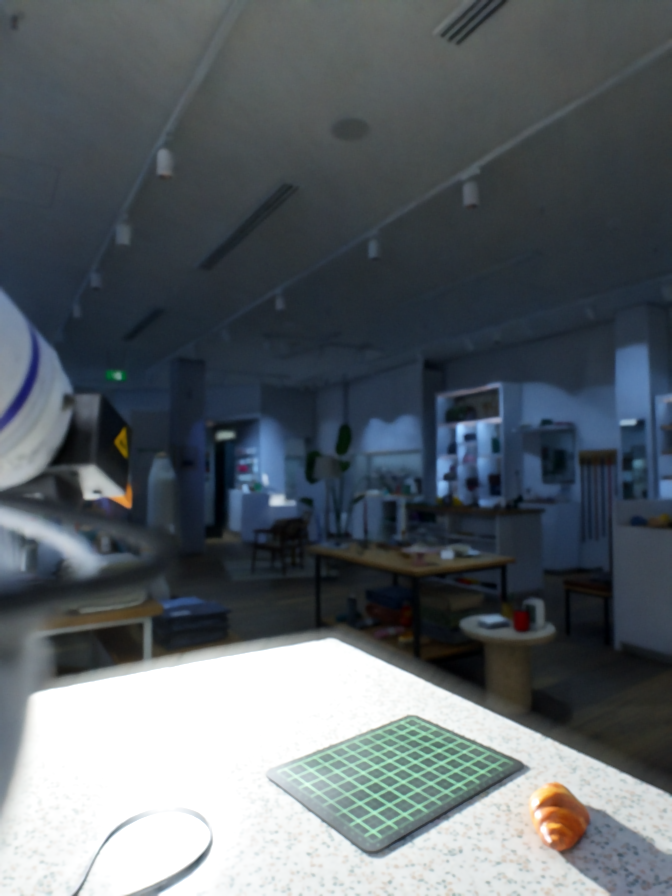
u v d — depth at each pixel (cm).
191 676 115.5
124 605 242.9
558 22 235.8
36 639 9.3
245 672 117.6
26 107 288.1
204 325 718.0
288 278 546.5
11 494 21.2
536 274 539.8
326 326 727.4
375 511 1033.9
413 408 967.3
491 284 568.0
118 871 58.8
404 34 241.9
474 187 344.0
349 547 433.5
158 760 81.6
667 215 415.9
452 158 338.6
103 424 34.7
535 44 248.0
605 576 472.8
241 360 943.0
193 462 923.6
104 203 391.7
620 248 477.5
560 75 267.6
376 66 261.1
